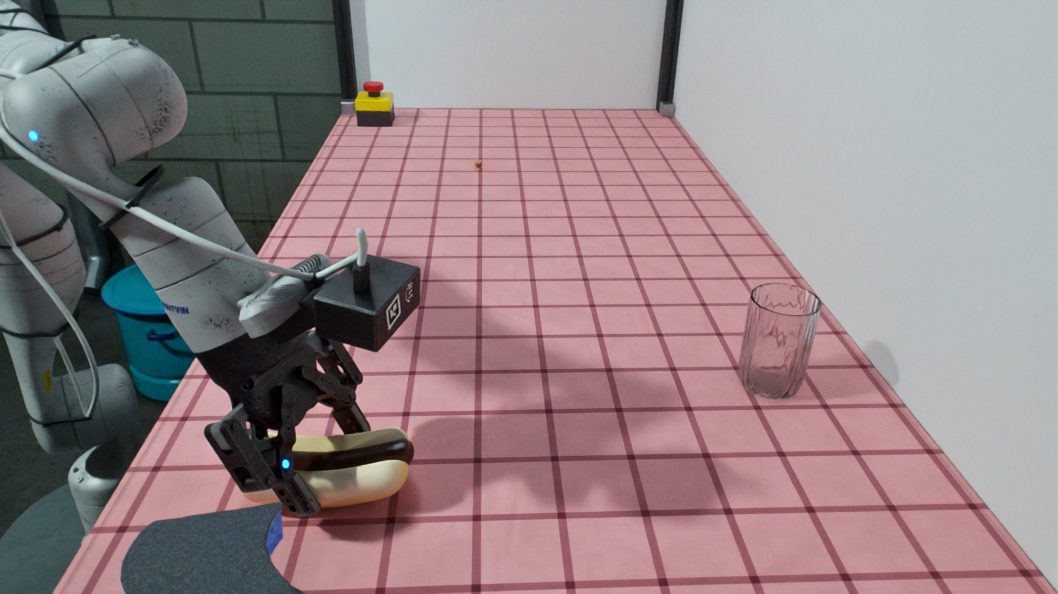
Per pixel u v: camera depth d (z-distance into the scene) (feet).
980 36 2.090
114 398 2.943
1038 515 1.888
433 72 5.373
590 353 2.698
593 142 4.867
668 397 2.478
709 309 2.995
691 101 4.981
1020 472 1.948
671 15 5.190
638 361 2.660
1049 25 1.840
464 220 3.718
